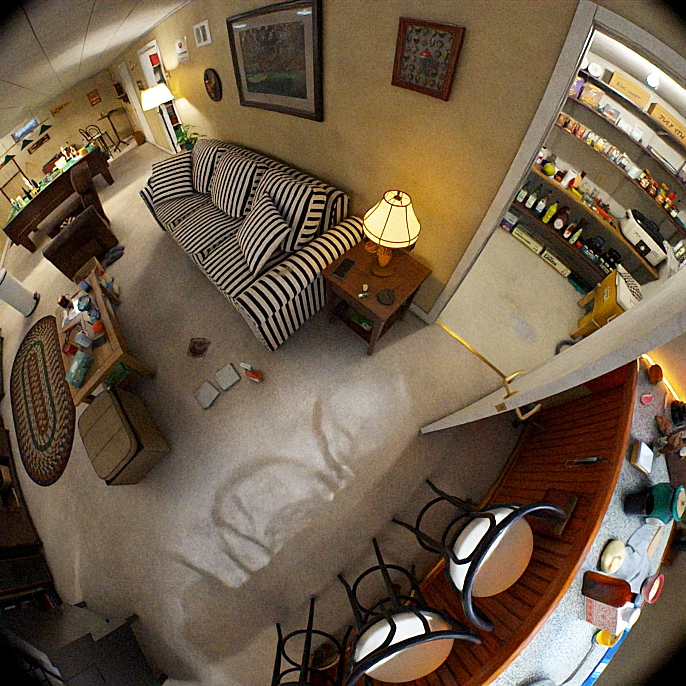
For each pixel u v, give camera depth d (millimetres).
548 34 290
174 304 1941
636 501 391
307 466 1454
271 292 1293
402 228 1020
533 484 1062
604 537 397
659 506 328
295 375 1716
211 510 1278
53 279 2098
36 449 1201
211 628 859
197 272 2097
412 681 432
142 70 1827
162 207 1881
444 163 967
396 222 1003
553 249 2412
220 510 1285
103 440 1037
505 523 515
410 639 372
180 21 917
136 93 2505
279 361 1756
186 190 1865
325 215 1530
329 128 1226
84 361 1152
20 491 949
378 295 1308
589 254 1849
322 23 678
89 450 997
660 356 624
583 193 1554
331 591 1085
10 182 2151
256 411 1594
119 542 1048
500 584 546
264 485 1385
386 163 1184
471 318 1964
